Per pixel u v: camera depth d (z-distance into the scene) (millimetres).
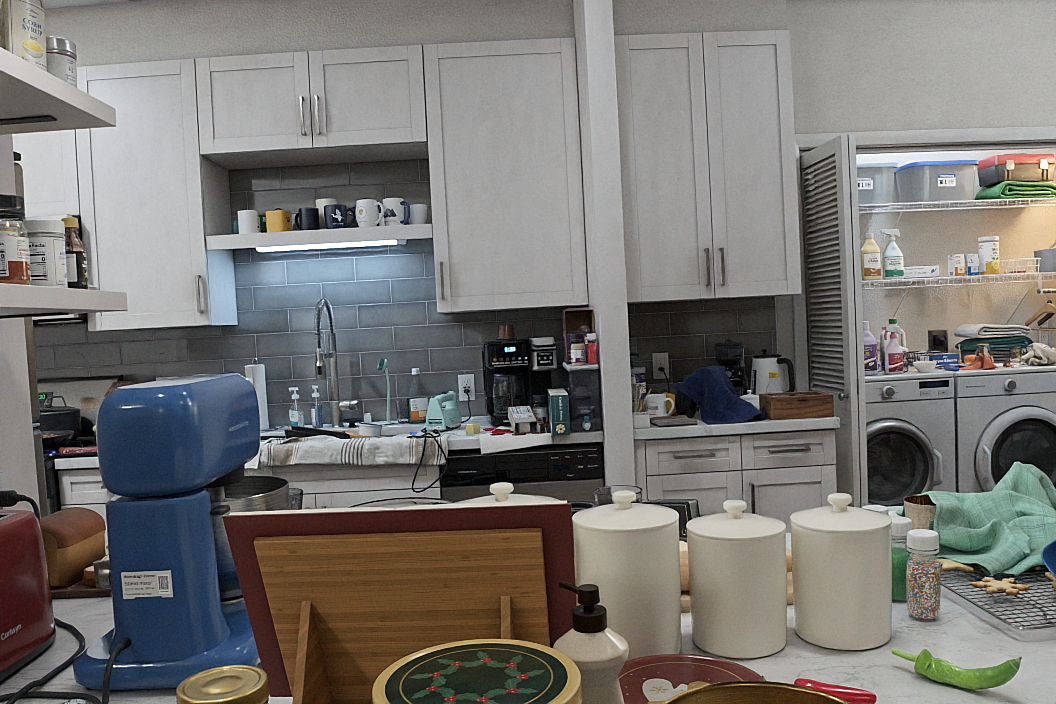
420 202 3535
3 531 998
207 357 3549
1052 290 4254
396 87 3191
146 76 3171
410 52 3179
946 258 4580
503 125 3205
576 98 3199
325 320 3551
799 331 3583
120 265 3204
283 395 3563
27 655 1018
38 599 1054
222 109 3183
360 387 3567
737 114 3219
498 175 3214
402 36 3200
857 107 3555
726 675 873
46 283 1124
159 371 3548
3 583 982
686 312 3577
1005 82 3561
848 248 3178
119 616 938
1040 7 3548
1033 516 1232
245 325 3546
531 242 3228
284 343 3552
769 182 3233
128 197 3192
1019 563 1139
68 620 1190
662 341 3581
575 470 2965
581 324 3203
